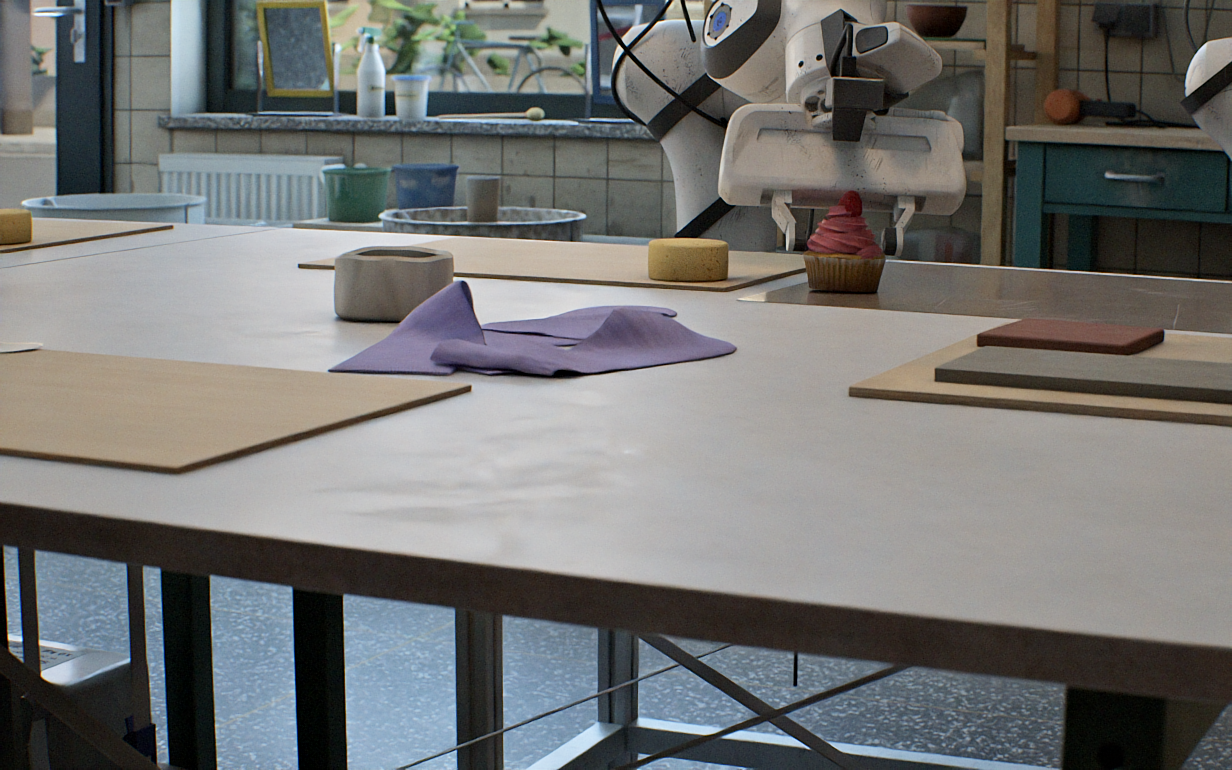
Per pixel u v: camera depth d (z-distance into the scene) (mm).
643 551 925
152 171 6430
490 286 1863
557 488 1049
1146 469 1119
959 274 2013
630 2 5819
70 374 1337
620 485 1058
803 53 1914
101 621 3863
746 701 1854
